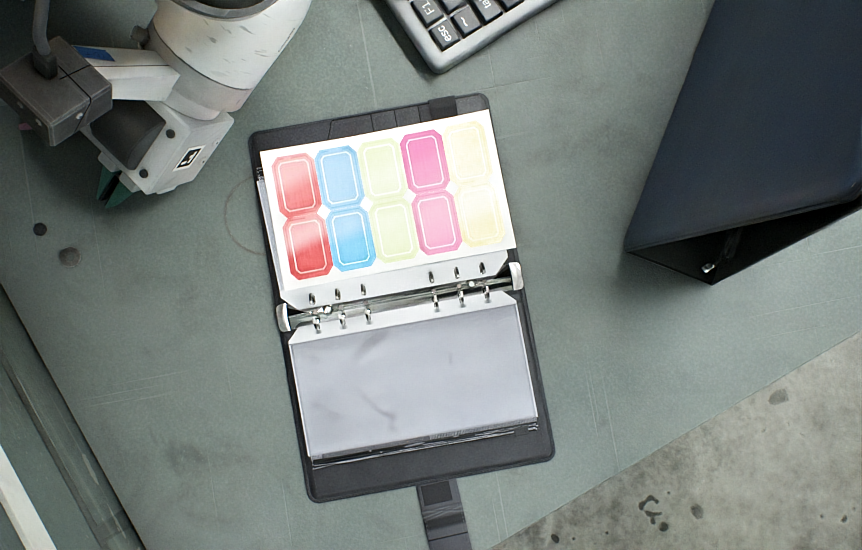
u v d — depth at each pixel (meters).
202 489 0.671
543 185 0.690
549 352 0.679
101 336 0.680
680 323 0.681
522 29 0.700
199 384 0.677
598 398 0.677
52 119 0.471
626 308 0.682
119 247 0.686
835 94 0.423
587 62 0.697
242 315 0.682
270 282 0.684
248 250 0.686
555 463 0.673
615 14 0.701
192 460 0.673
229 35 0.553
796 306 0.682
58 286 0.683
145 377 0.678
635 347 0.680
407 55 0.698
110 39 0.699
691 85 0.663
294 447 0.674
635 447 0.674
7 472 0.534
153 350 0.679
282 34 0.570
